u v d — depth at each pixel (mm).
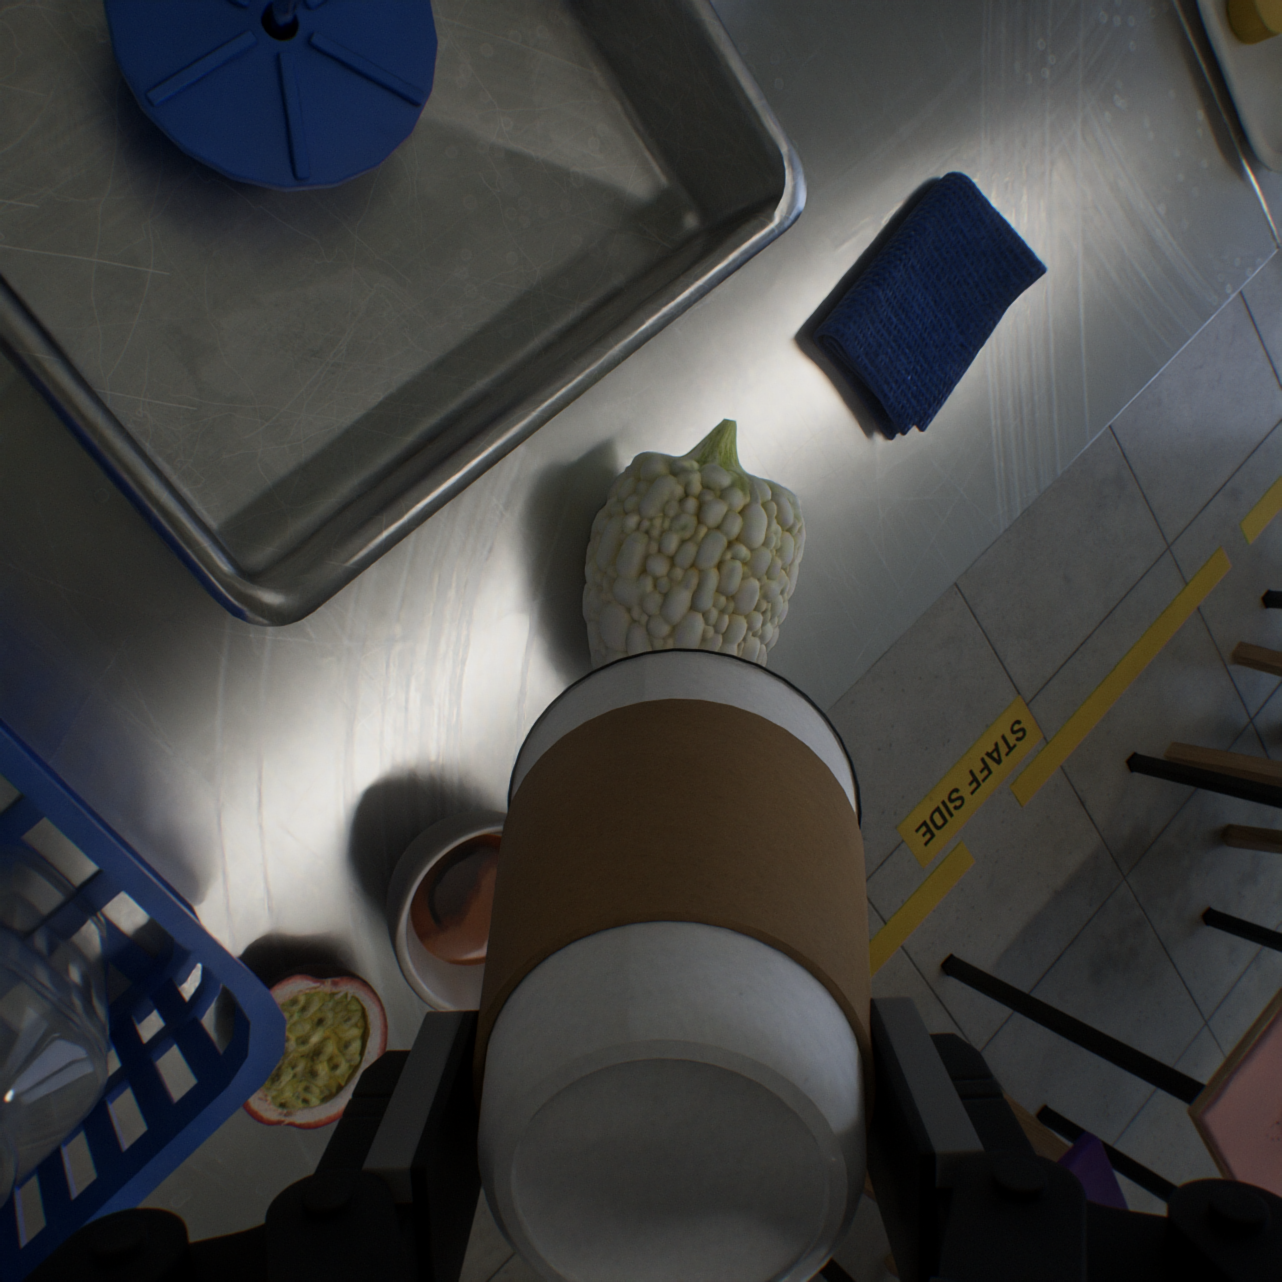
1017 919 1764
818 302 497
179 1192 408
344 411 404
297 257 393
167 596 391
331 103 351
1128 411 1779
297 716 414
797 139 486
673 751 164
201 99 335
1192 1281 93
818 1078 116
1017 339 549
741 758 165
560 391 369
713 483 398
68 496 374
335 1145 122
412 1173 111
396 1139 116
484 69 416
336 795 423
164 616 391
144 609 388
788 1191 119
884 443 519
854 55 495
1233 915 2005
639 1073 116
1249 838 1919
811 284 495
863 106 499
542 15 423
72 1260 97
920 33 510
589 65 433
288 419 396
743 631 404
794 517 417
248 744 407
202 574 327
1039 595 1726
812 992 127
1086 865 1822
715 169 428
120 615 384
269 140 344
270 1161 422
